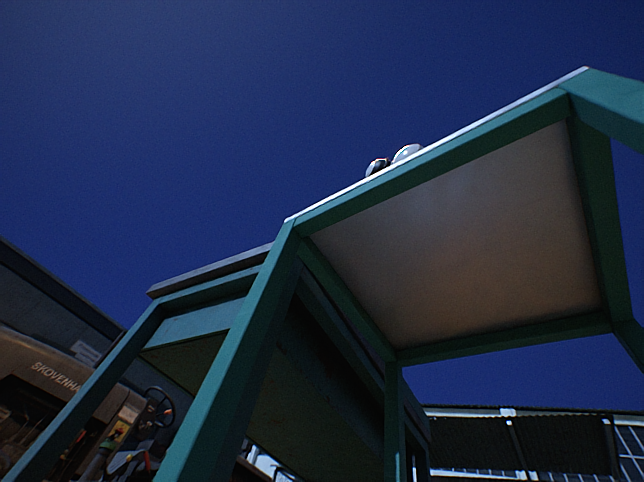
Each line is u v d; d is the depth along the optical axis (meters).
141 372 4.711
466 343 0.648
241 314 0.380
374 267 0.582
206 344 0.661
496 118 0.389
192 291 0.734
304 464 1.043
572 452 4.064
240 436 0.385
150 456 2.733
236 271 0.700
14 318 3.656
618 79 0.302
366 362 0.813
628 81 0.291
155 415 2.299
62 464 1.860
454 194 0.465
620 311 0.512
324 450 0.932
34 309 3.831
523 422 3.977
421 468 1.029
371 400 0.985
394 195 0.450
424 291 0.599
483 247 0.514
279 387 0.728
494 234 0.496
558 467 4.331
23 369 1.752
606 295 0.499
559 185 0.432
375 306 0.650
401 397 0.659
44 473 0.527
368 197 0.459
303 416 0.807
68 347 4.016
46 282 4.002
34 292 3.875
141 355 0.743
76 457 1.917
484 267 0.539
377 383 0.842
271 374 0.696
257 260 0.678
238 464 2.499
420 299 0.614
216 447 0.274
